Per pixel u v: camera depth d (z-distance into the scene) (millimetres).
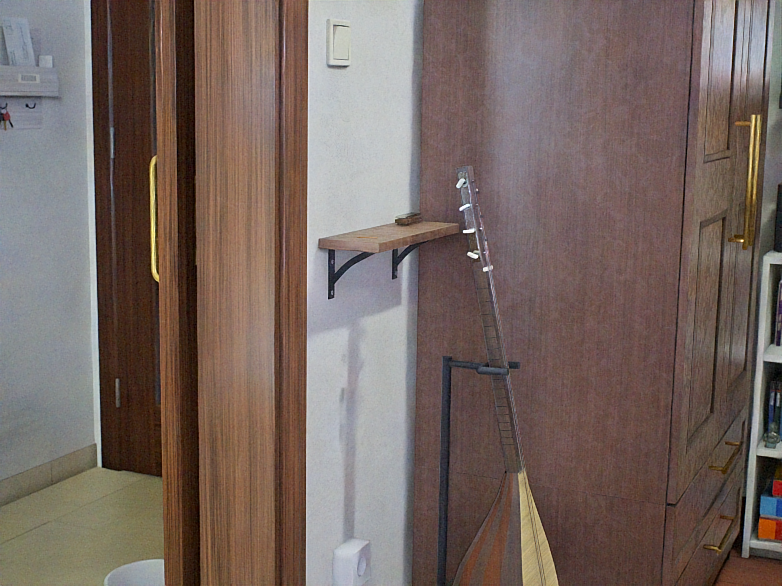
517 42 2365
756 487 3334
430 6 2431
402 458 2595
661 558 2392
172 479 2172
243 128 2013
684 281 2296
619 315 2357
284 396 2076
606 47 2291
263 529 2115
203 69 2030
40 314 3716
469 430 2532
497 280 2456
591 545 2452
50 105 3675
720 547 2711
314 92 2100
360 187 2297
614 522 2423
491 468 2523
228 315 2080
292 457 2111
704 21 2220
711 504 2813
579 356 2404
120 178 3791
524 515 2241
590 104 2321
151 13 3658
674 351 2324
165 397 2152
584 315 2388
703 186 2348
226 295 2076
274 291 2034
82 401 3938
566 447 2444
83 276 3889
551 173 2374
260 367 2068
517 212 2416
